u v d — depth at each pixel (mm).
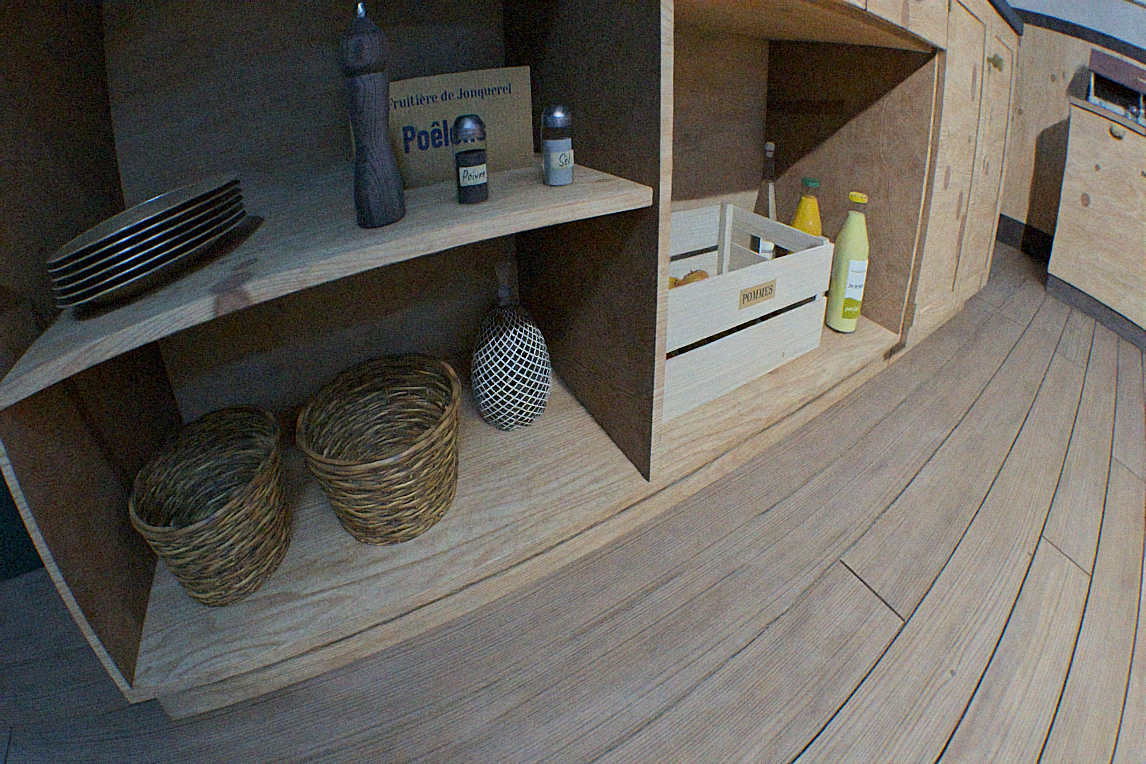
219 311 344
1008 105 1061
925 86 800
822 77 1036
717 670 573
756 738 487
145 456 561
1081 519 615
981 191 1069
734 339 812
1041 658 448
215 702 480
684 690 549
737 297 781
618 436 737
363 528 575
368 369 704
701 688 549
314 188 727
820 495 801
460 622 641
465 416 825
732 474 866
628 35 506
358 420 703
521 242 963
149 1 495
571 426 793
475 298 994
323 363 868
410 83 561
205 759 424
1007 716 408
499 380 732
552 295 867
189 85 586
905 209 920
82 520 356
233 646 447
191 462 575
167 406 679
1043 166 1824
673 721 518
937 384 1056
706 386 813
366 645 580
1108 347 1150
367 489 533
